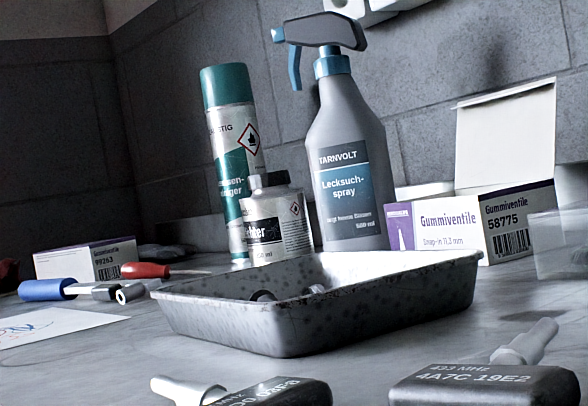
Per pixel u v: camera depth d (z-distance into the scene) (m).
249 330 0.417
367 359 0.366
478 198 0.593
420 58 0.902
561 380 0.240
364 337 0.410
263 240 0.895
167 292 0.518
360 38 0.793
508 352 0.271
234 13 1.210
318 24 0.804
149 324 0.606
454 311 0.437
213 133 1.016
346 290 0.397
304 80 1.089
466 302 0.440
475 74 0.839
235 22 1.212
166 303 0.526
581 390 0.267
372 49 0.966
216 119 1.009
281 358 0.401
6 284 1.198
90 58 1.589
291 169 1.148
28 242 1.493
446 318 0.428
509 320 0.395
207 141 1.341
